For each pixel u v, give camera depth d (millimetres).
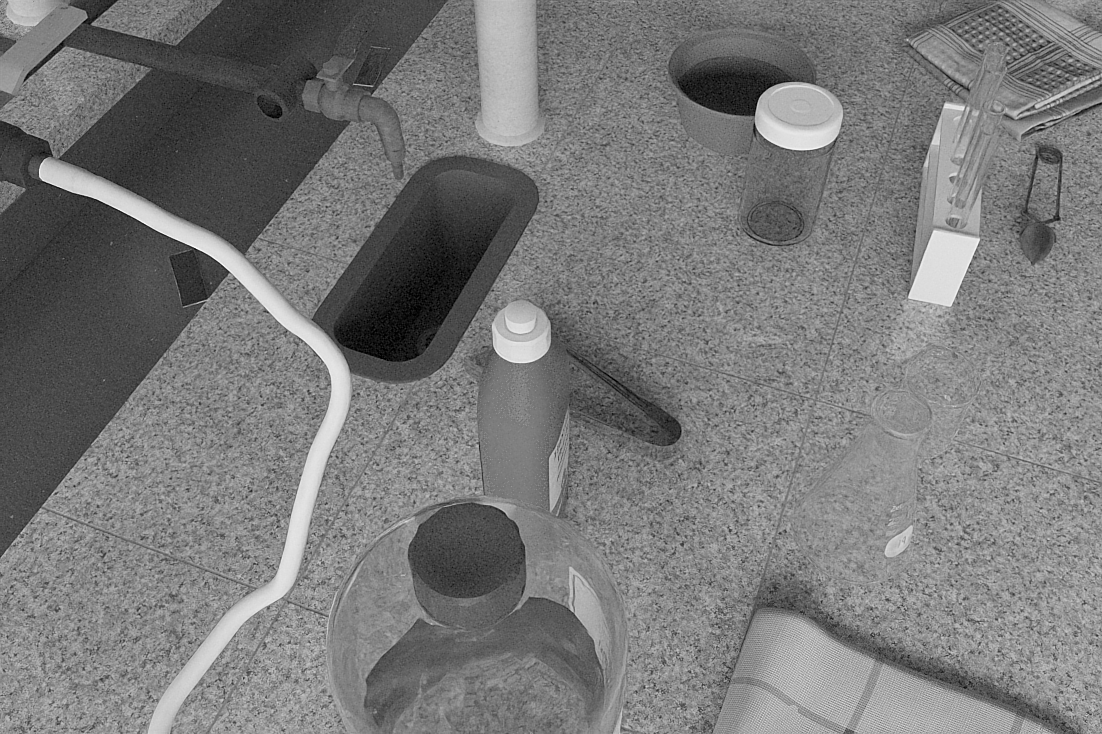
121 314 1025
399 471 790
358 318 920
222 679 689
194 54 801
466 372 848
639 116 1053
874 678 678
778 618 691
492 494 680
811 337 870
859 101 1066
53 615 718
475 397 833
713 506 769
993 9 1128
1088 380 840
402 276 982
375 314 949
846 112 1055
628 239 944
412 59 1116
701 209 968
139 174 1154
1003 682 685
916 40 1100
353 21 783
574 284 909
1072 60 1076
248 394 836
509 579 407
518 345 592
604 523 761
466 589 404
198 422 819
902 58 1112
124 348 998
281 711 675
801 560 741
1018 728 658
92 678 690
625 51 1123
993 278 911
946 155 899
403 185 991
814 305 892
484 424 625
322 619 715
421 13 1346
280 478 787
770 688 663
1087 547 746
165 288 1046
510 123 1013
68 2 1179
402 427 815
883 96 1071
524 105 1002
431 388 839
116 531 759
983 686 683
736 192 982
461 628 417
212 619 716
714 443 804
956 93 1068
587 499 774
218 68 794
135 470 792
